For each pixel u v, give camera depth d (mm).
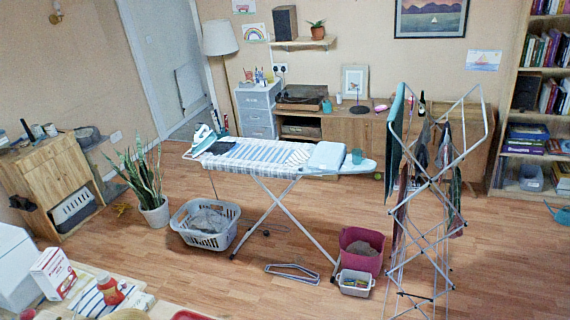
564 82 2622
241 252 2864
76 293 1712
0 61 2920
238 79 3856
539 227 2758
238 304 2445
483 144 2810
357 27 3138
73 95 3556
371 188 3410
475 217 2928
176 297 2548
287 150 2349
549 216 2847
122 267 2854
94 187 3478
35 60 3179
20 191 2961
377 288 2440
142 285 1716
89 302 1659
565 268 2413
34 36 3149
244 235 2999
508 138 2858
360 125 3110
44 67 3260
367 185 3458
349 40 3221
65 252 3075
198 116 5373
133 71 4234
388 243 2784
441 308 2260
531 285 2330
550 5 2313
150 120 4573
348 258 2478
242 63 3737
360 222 3021
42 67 3243
